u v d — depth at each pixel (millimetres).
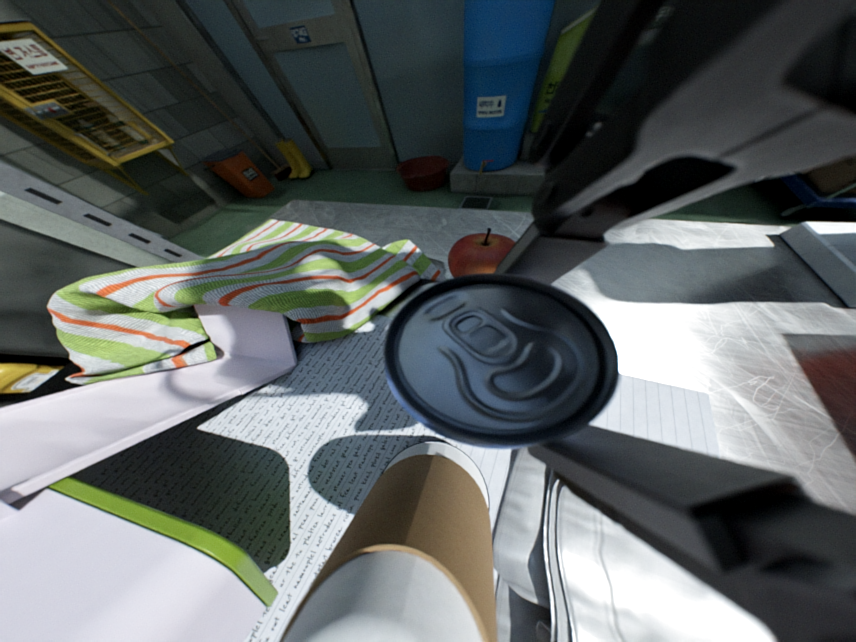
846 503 100
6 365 342
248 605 74
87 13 1355
